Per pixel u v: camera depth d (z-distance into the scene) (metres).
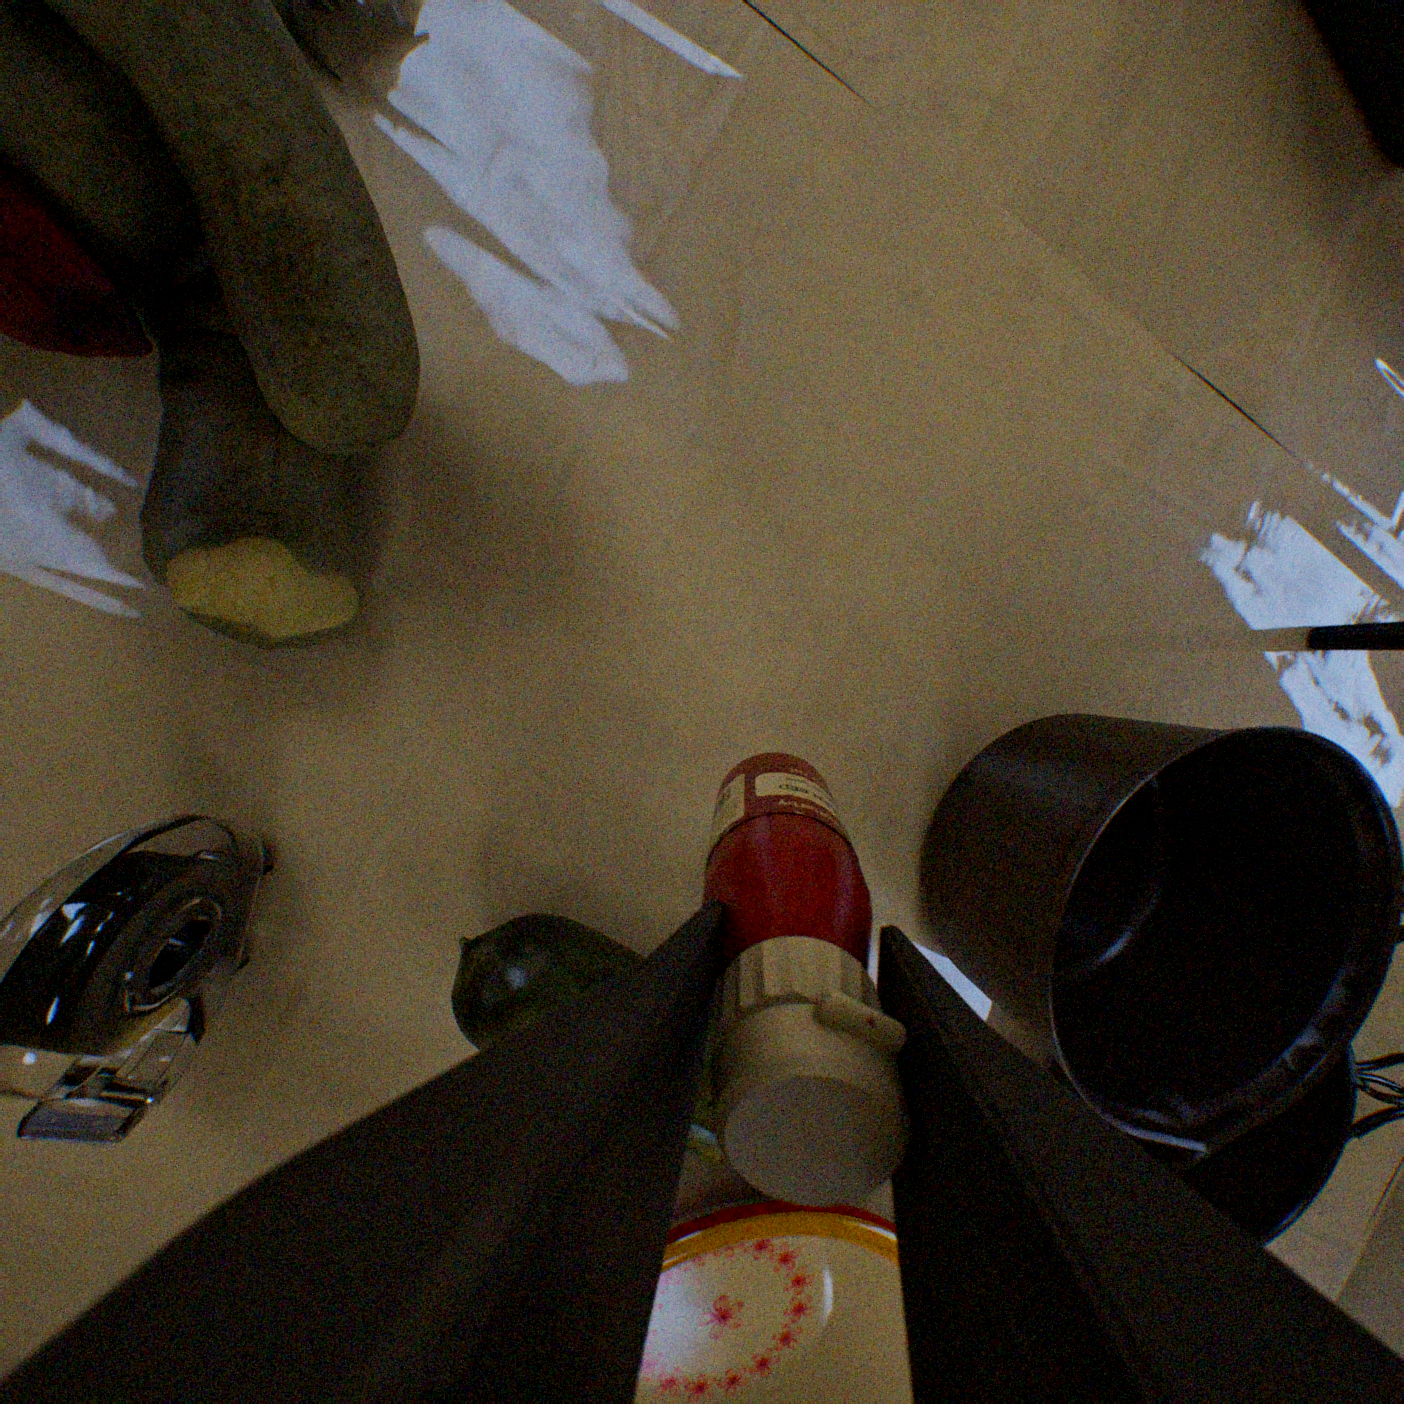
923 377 0.219
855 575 0.223
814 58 0.200
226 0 0.101
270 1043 0.199
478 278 0.183
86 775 0.178
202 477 0.142
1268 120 0.236
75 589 0.171
